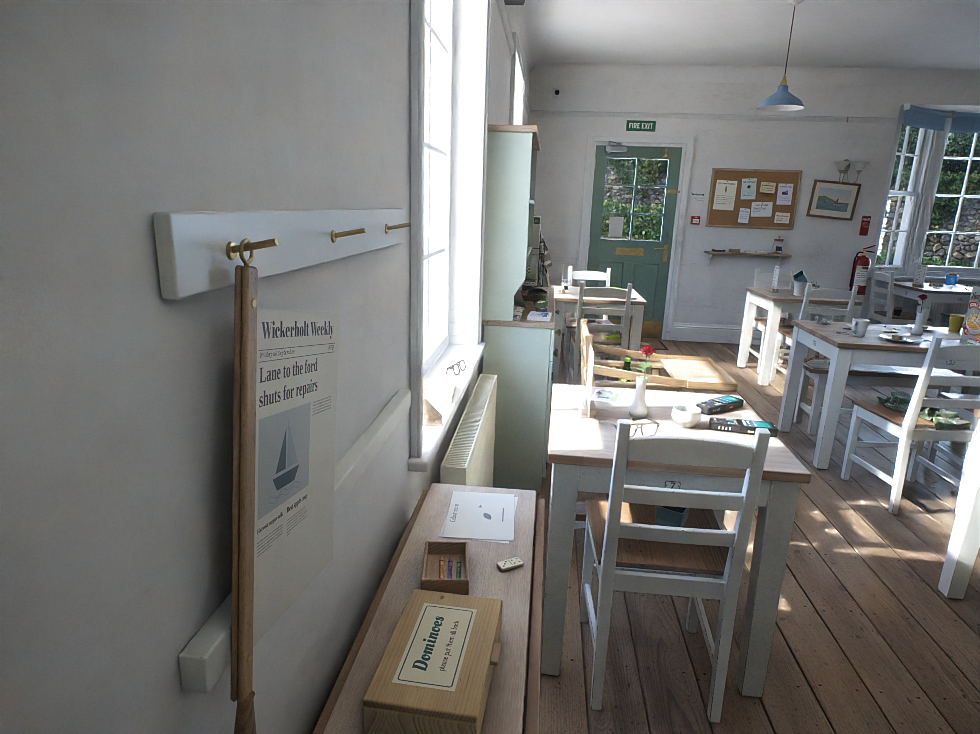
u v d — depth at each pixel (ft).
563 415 6.607
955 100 19.733
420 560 3.910
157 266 1.634
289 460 2.281
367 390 3.669
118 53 1.445
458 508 4.579
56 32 1.264
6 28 1.150
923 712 5.965
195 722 1.956
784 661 6.579
